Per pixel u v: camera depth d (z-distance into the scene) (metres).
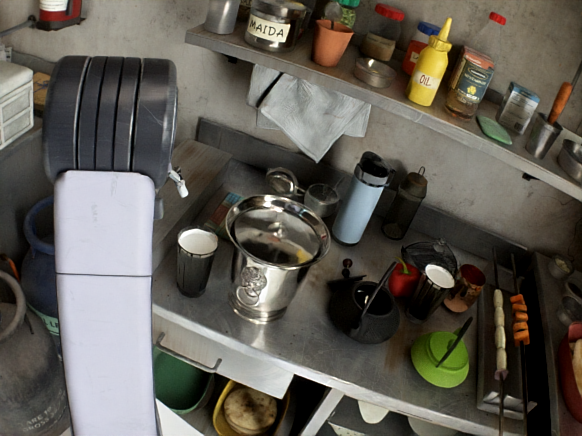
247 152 1.363
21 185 1.217
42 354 0.982
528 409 0.870
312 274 1.100
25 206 1.275
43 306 1.120
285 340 0.931
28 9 1.276
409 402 0.880
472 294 1.053
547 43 0.952
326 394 0.973
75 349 0.250
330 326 0.990
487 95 1.078
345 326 0.946
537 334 1.244
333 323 0.999
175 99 0.244
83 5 1.227
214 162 1.196
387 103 0.876
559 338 0.989
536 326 1.271
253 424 1.346
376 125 1.224
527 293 1.343
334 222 1.206
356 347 0.962
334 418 1.023
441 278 1.012
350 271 1.142
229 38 0.912
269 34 0.875
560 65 0.970
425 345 0.921
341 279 1.047
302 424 1.646
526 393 0.881
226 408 1.380
